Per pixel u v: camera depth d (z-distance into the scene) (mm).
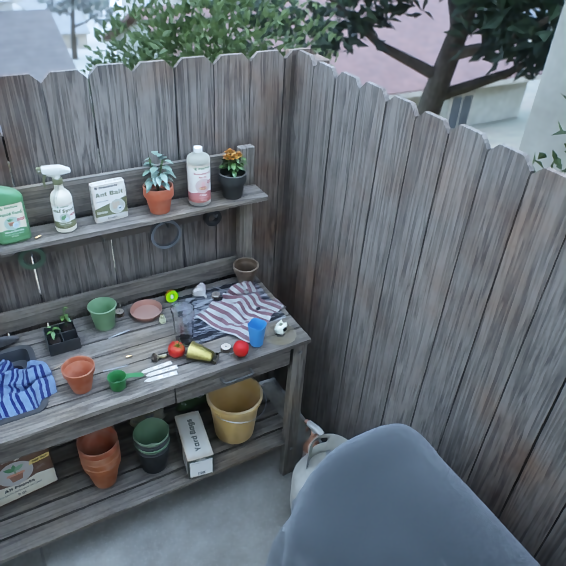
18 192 1823
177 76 2020
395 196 1872
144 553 2372
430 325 1876
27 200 1935
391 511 1434
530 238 1438
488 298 1621
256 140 2321
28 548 2122
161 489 2351
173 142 2149
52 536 2165
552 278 1410
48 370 1992
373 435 1614
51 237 1923
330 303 2433
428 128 1659
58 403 1899
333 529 1441
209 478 2682
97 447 2328
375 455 1553
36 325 2215
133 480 2380
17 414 1895
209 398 2495
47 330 2139
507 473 1725
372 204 1994
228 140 2258
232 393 2633
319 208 2315
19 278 2142
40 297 2227
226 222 2470
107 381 1991
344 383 2500
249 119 2254
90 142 1998
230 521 2507
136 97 1990
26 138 1888
